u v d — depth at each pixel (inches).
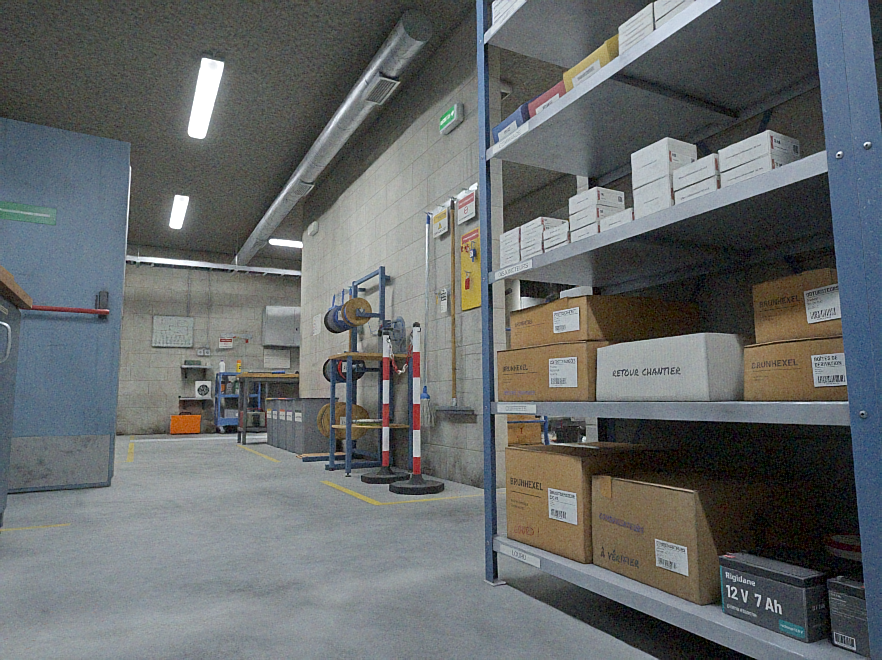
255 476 152.00
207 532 87.54
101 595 59.32
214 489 130.12
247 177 249.18
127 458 202.49
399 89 179.44
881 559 30.04
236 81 174.16
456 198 144.71
